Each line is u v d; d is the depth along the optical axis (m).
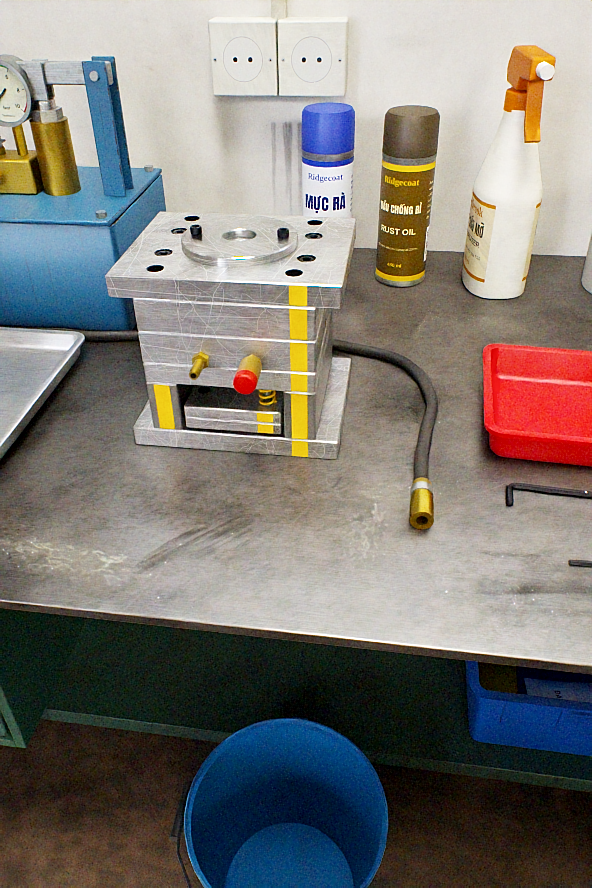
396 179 0.858
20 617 0.728
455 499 0.602
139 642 1.329
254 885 1.142
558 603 0.511
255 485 0.622
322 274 0.564
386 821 0.972
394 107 0.853
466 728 1.178
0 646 0.693
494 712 1.093
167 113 0.978
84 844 1.202
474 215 0.875
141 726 1.210
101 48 0.942
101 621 1.371
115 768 1.307
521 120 0.798
